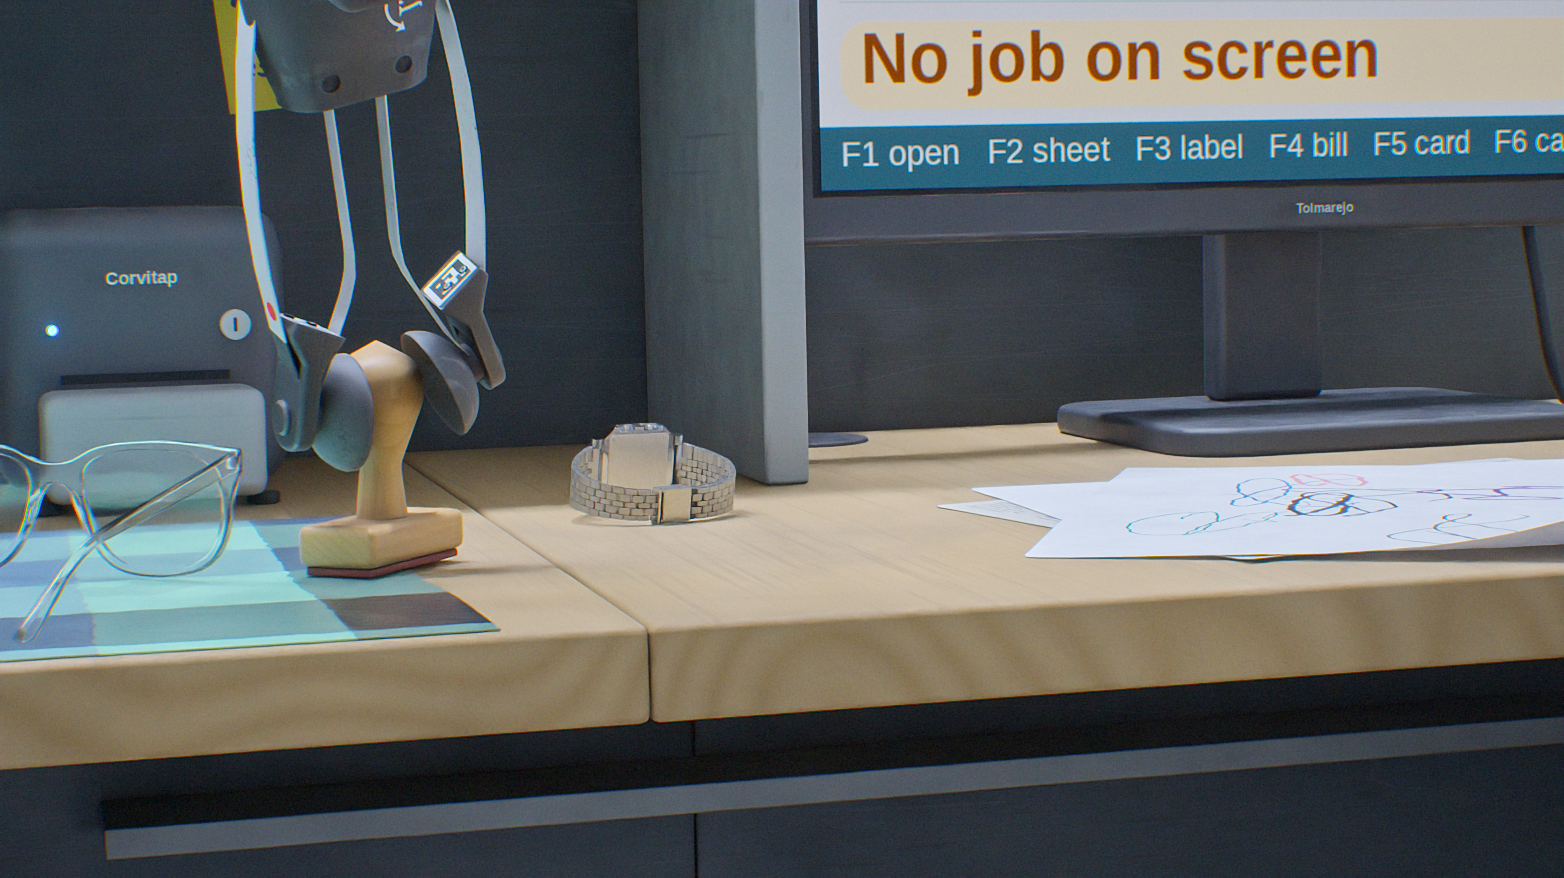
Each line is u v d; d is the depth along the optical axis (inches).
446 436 56.63
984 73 52.82
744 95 48.87
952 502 45.65
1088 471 49.89
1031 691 35.07
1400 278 61.71
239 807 54.55
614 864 58.25
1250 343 57.37
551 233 56.83
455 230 56.34
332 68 35.05
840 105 52.06
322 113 55.48
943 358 59.17
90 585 37.94
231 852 56.21
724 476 44.44
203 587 37.55
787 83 48.19
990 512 44.00
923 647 34.64
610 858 58.22
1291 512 42.76
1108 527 41.44
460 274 37.97
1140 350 60.29
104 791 55.48
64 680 32.03
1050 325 59.72
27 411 47.30
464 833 57.39
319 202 55.60
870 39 52.12
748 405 49.58
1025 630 34.96
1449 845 63.16
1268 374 57.54
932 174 52.68
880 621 34.47
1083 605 35.14
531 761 57.62
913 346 58.98
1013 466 51.02
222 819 53.54
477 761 57.34
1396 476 47.36
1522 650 36.75
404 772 56.97
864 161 52.28
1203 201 54.37
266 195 55.33
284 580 37.98
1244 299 57.25
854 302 58.58
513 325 56.79
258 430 46.90
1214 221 54.47
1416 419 52.72
